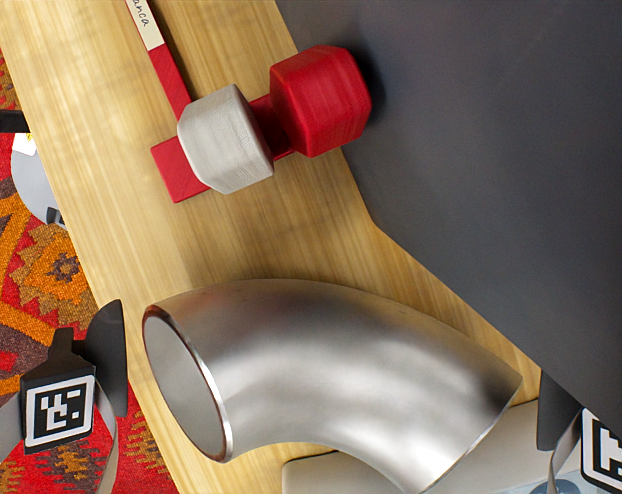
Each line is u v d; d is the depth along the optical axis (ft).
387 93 0.275
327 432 0.434
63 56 0.649
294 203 0.614
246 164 0.287
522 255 0.176
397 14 0.204
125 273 0.657
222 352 0.416
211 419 0.520
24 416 0.329
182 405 0.536
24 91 0.662
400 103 0.258
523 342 0.209
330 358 0.433
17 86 0.663
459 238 0.251
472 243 0.232
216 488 0.659
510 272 0.195
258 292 0.487
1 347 3.434
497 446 0.520
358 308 0.477
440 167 0.236
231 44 0.613
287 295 0.484
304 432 0.435
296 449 0.636
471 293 0.269
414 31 0.193
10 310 3.400
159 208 0.642
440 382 0.412
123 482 3.373
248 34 0.608
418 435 0.398
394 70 0.244
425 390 0.410
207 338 0.423
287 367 0.424
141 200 0.646
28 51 0.657
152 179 0.641
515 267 0.187
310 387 0.423
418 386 0.414
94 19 0.639
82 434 0.364
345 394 0.423
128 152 0.644
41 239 3.324
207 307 0.459
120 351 0.417
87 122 0.650
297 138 0.374
